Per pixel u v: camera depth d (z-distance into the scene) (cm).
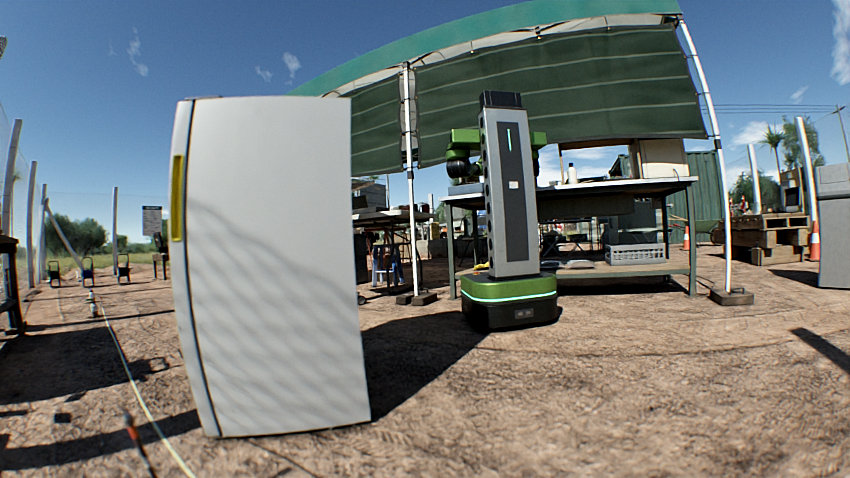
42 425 23.3
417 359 115.8
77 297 190.8
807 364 40.1
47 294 176.3
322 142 67.0
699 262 282.6
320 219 66.7
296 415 62.2
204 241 55.9
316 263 66.1
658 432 48.7
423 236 731.1
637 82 154.9
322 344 65.9
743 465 26.4
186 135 53.7
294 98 64.2
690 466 34.3
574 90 176.7
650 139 166.0
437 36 212.5
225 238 57.9
